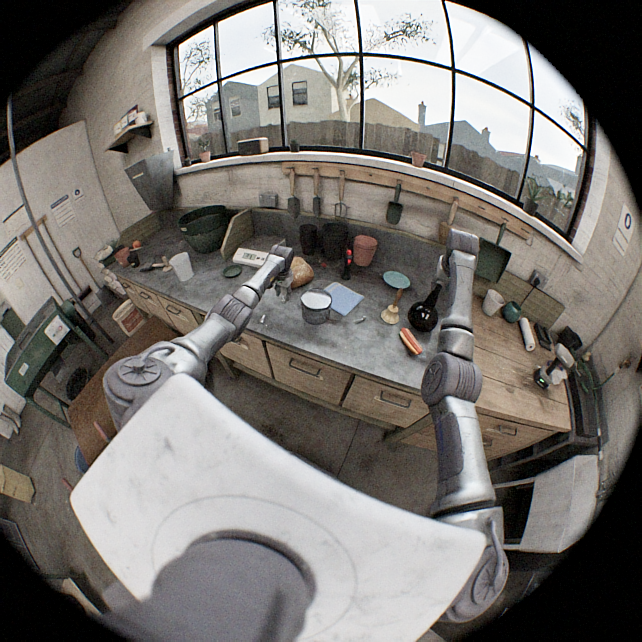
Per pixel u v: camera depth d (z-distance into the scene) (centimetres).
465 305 31.1
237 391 155.9
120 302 243.0
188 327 129.3
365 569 5.2
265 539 7.0
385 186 83.8
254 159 97.7
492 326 76.5
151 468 9.5
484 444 66.5
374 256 112.1
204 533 7.1
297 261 97.3
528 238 54.2
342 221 106.2
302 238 111.8
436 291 66.5
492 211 60.3
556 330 65.0
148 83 61.4
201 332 36.4
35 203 89.0
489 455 79.3
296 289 98.7
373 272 106.2
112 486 7.9
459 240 33.9
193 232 111.4
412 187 76.1
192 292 102.0
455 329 30.3
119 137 85.5
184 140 120.0
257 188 114.9
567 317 54.5
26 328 78.1
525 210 50.6
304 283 97.9
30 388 68.5
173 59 54.2
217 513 8.1
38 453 76.4
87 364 169.6
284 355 92.4
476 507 10.0
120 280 147.9
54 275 155.6
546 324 68.0
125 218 204.8
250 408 146.3
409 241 95.4
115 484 8.0
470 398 24.6
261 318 87.1
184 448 10.8
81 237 180.7
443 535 5.7
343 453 120.7
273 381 141.1
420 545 5.6
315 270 108.6
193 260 125.1
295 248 125.6
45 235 123.4
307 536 7.3
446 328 32.7
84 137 105.8
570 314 51.8
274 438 130.6
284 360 96.0
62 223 142.9
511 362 61.4
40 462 70.4
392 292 95.0
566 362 33.9
